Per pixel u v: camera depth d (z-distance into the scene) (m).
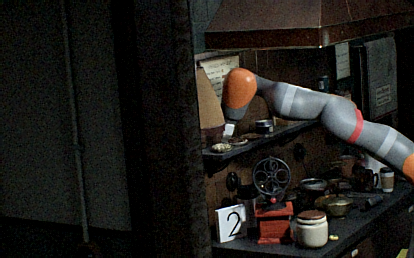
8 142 2.410
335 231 3.304
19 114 2.367
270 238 3.221
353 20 3.367
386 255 3.654
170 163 2.228
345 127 3.088
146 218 2.167
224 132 3.282
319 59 4.248
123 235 2.233
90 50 2.186
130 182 2.174
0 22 2.346
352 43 4.640
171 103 2.227
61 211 2.343
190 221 2.336
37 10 2.262
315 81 4.212
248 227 3.395
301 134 4.092
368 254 3.470
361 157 4.531
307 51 4.129
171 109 2.227
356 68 4.693
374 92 4.683
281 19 3.234
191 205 2.330
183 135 2.301
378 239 3.564
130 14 2.091
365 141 3.118
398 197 3.731
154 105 2.163
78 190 2.270
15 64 2.342
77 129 2.246
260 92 3.299
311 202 3.694
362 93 4.647
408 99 5.217
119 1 2.093
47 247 2.397
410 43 5.148
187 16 2.269
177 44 2.266
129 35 2.095
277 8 3.298
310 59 4.160
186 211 2.296
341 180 4.107
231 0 3.469
